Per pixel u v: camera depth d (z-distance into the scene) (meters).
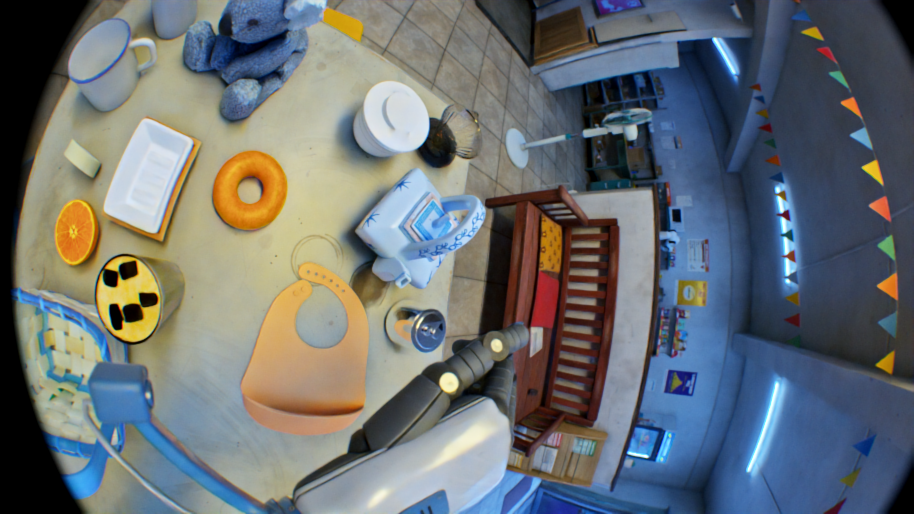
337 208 0.341
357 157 0.360
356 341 0.366
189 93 0.127
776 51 0.744
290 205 0.281
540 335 1.798
